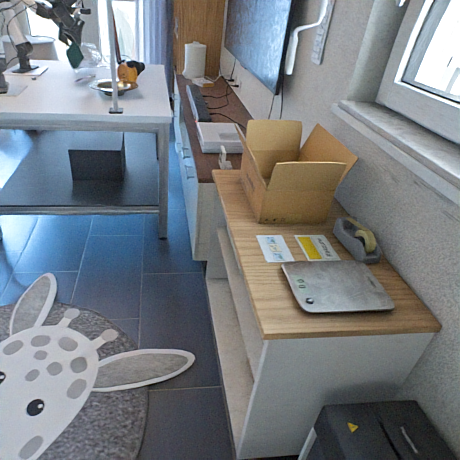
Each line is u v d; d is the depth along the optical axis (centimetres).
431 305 82.6
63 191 194.3
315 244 101.5
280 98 180.2
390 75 108.6
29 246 191.1
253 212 114.1
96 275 175.5
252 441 101.0
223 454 112.1
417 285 86.9
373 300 81.8
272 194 103.2
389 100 109.1
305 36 150.1
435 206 81.2
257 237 102.6
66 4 172.4
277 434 100.1
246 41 215.9
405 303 84.2
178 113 280.4
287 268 89.4
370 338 79.5
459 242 74.9
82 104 169.3
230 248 139.2
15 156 282.2
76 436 112.1
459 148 86.3
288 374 84.2
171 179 265.8
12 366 130.4
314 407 93.9
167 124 165.5
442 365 79.9
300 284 84.7
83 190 196.5
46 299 157.6
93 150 196.7
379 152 101.4
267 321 77.1
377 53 111.4
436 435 78.9
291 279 86.1
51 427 113.8
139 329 150.0
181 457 110.6
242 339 140.6
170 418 120.4
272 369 82.4
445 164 77.5
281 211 106.9
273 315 78.6
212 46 319.8
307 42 148.2
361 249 94.3
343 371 85.8
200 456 111.2
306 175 99.0
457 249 75.4
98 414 118.2
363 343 80.3
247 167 121.3
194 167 170.8
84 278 173.3
